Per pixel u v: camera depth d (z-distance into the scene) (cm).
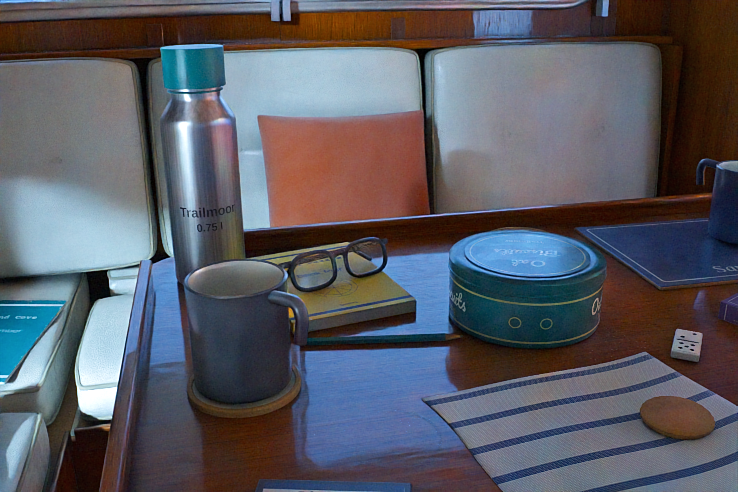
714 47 166.0
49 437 118.7
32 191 145.1
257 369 55.4
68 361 135.5
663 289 77.8
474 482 48.1
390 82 158.5
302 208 144.8
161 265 86.5
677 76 173.1
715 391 58.3
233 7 157.1
